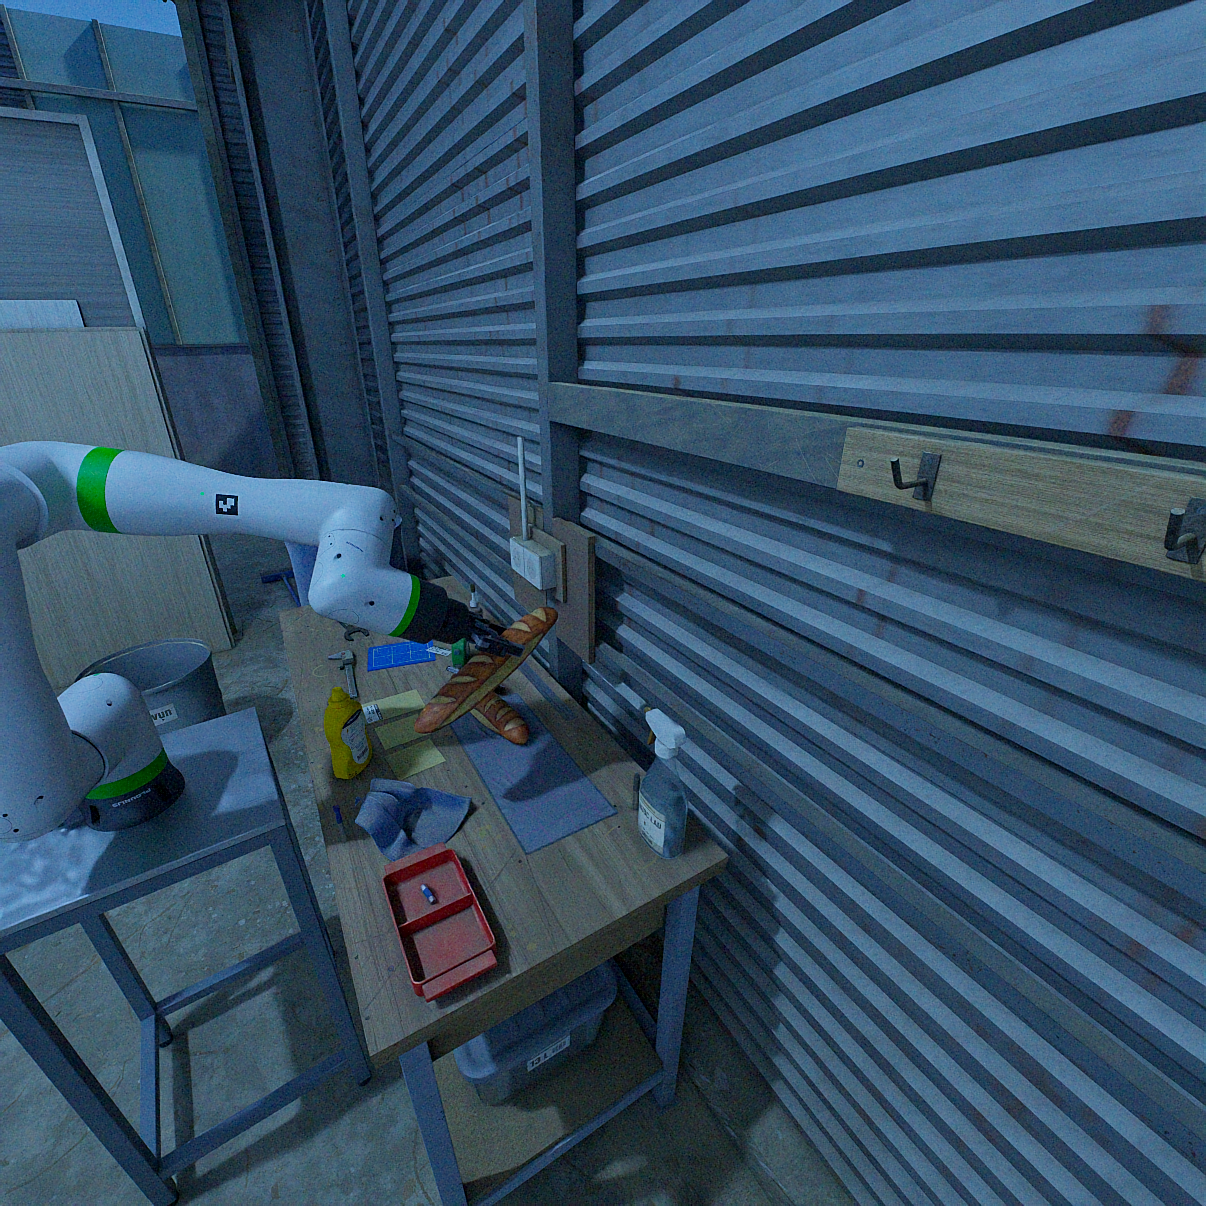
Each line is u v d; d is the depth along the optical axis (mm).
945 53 533
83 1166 1212
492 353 1689
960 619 656
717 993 1321
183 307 6261
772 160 745
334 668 1532
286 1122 1295
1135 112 437
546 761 1188
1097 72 462
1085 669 557
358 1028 1482
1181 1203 568
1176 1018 556
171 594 3118
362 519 847
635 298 1054
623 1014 1333
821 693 851
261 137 2455
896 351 664
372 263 2454
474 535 2226
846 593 775
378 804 975
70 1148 1240
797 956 1047
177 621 3168
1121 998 584
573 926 851
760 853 1067
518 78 1190
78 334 2631
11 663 694
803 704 915
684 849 980
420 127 1788
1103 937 585
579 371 1243
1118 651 543
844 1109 1029
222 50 3967
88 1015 1501
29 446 742
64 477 747
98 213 2562
